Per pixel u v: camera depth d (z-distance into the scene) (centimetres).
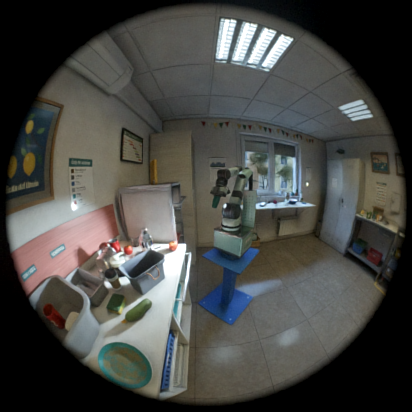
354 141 104.5
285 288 118.7
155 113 156.0
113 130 73.0
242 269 79.9
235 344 60.2
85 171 51.6
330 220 183.8
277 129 200.0
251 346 54.4
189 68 70.9
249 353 47.0
